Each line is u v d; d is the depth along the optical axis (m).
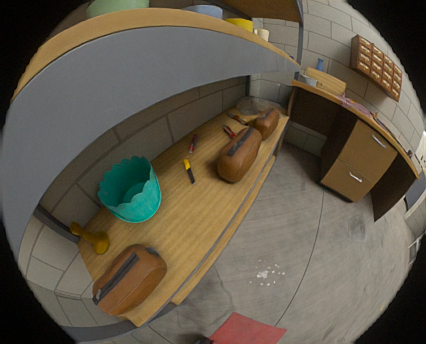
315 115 1.031
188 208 0.401
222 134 0.661
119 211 0.291
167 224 0.366
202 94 0.631
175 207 0.403
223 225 0.362
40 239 0.125
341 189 0.830
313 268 0.594
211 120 0.771
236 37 0.065
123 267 0.179
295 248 0.718
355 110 0.438
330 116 0.921
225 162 0.387
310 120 1.103
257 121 0.545
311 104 0.988
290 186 1.059
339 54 0.451
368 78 0.342
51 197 0.193
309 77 0.604
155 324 0.396
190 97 0.577
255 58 0.102
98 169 0.351
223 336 0.364
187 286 0.525
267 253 0.725
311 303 0.422
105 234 0.319
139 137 0.456
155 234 0.344
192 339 0.346
